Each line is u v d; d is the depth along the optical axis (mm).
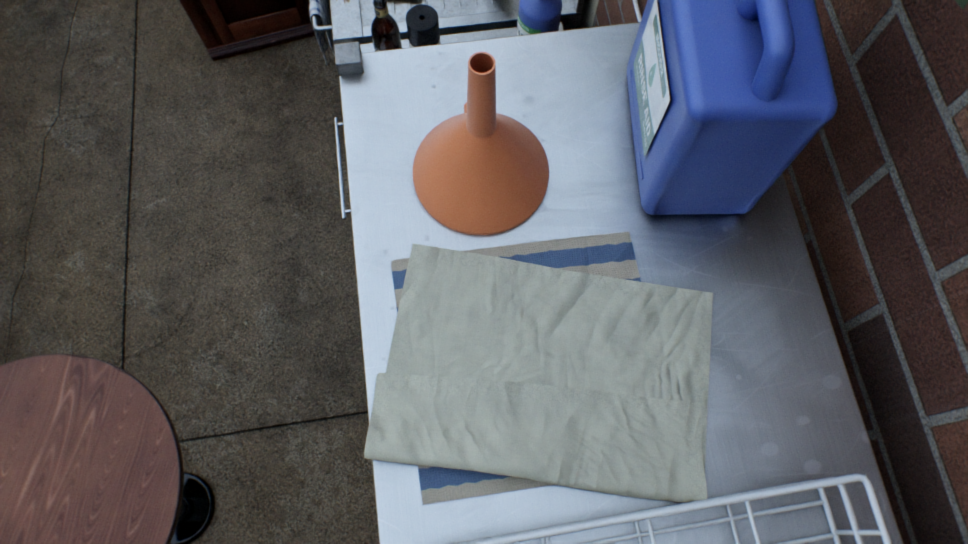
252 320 2357
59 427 1476
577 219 734
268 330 2346
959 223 594
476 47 808
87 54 2716
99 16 2779
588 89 790
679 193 682
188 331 2340
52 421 1480
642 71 694
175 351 2316
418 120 772
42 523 1410
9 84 2663
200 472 2184
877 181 696
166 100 2650
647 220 735
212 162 2562
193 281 2402
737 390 674
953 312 615
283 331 2346
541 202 740
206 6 2481
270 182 2538
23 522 1410
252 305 2375
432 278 707
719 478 646
